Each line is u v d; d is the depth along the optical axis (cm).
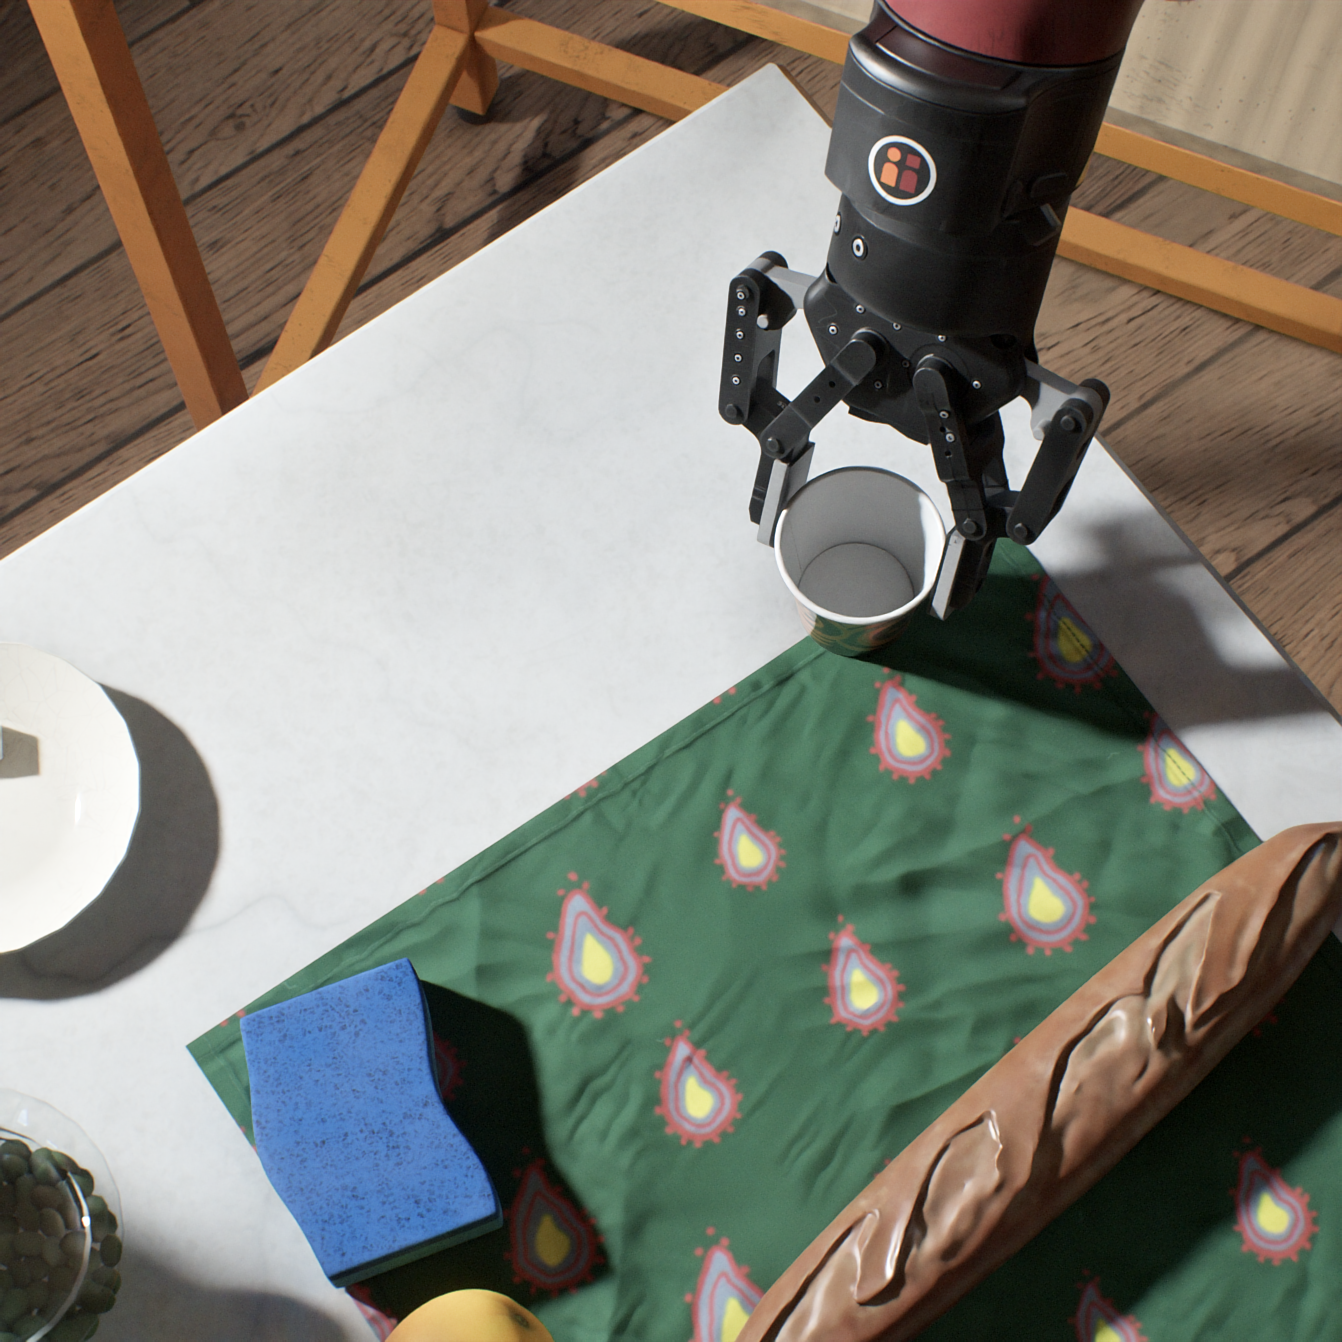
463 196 229.3
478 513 121.2
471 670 119.1
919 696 118.3
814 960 115.0
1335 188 122.6
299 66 233.1
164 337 188.2
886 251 104.2
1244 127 123.0
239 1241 112.0
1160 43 124.3
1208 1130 112.6
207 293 185.3
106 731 116.8
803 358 123.2
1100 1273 111.0
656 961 115.0
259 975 115.2
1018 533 109.9
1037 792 117.0
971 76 97.7
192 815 117.3
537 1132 113.0
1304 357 223.8
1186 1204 111.7
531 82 232.3
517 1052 114.0
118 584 120.5
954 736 117.8
